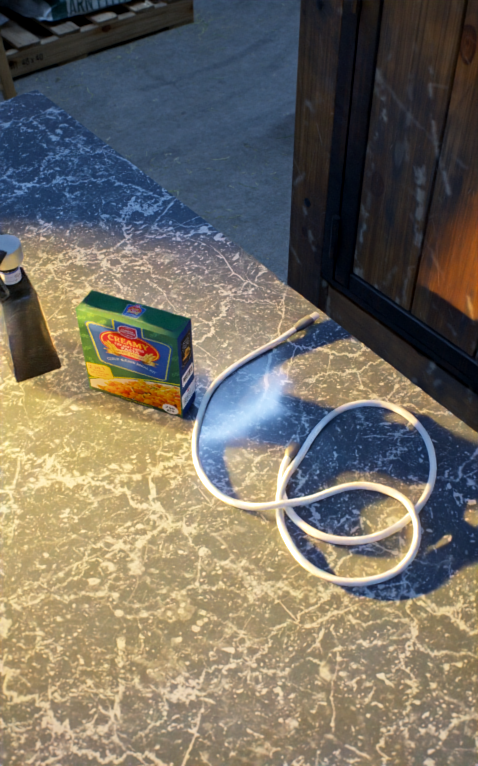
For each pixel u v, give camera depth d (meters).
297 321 1.156
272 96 3.204
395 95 1.190
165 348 0.958
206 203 2.717
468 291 1.253
